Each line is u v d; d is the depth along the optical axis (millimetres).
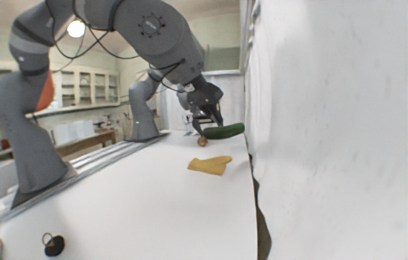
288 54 108
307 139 96
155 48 139
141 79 2572
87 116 2204
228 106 982
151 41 127
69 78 1463
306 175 92
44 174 147
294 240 62
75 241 83
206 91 244
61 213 120
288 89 129
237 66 1891
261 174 299
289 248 62
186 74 209
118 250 107
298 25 66
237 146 644
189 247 140
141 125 726
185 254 126
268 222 163
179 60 182
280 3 74
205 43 1901
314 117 83
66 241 71
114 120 3182
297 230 67
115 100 3047
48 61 118
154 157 530
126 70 2695
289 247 63
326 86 58
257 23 201
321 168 65
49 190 150
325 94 62
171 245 141
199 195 282
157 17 102
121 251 108
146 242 139
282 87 143
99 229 134
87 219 144
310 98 86
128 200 242
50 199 136
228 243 144
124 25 97
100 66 2276
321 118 72
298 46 81
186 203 253
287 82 128
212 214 217
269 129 257
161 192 290
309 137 93
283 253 66
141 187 304
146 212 213
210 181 343
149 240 145
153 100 5158
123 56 2606
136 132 723
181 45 167
